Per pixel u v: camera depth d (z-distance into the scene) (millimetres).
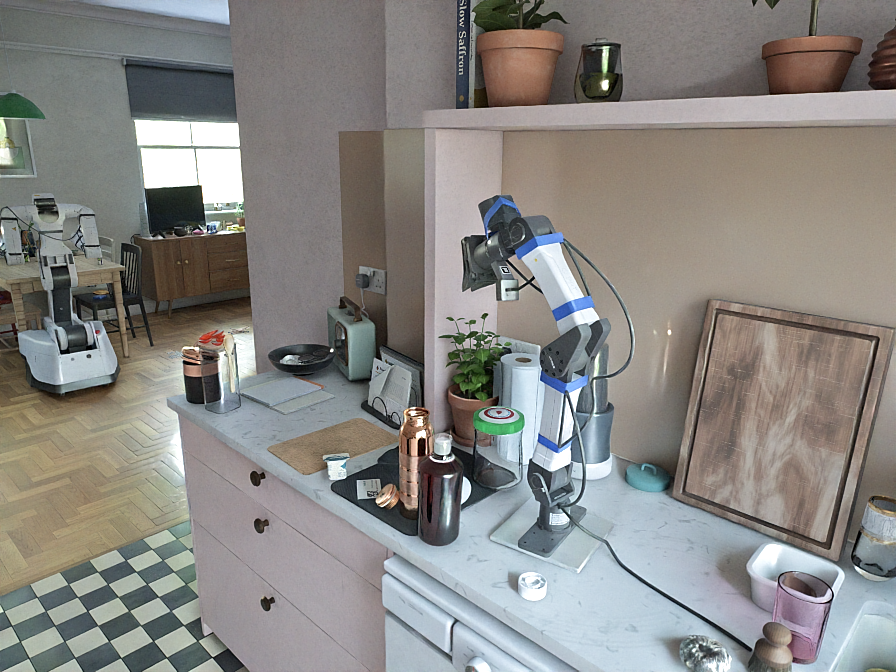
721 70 1323
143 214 6201
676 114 1142
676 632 1066
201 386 1967
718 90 1335
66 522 2950
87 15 5725
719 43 1316
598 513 1412
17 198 5644
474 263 1350
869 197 1184
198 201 6656
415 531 1332
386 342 2330
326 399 2024
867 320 1224
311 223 2520
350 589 1511
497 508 1427
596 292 1627
